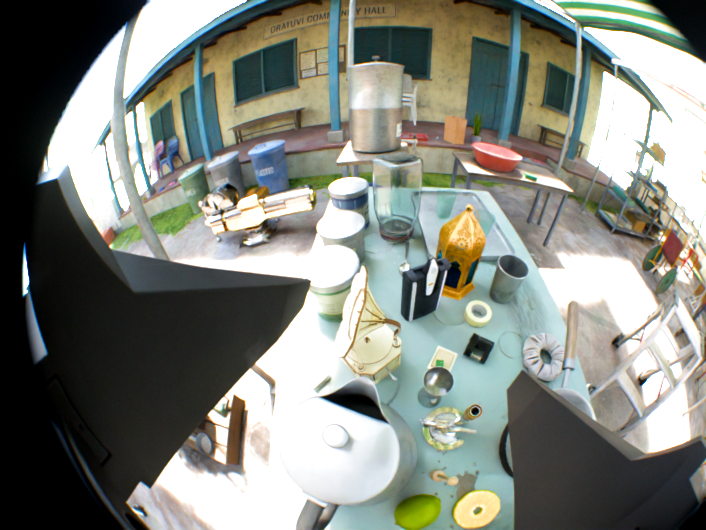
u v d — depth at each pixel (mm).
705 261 1690
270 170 2106
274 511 190
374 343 370
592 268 1740
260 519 484
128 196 211
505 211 2272
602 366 1078
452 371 394
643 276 1727
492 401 353
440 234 455
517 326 458
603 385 813
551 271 1676
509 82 1887
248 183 2688
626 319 1324
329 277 391
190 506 320
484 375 387
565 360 309
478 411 214
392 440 187
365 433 188
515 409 64
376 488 152
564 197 1504
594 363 1104
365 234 652
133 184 213
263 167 2043
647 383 884
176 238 1942
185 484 432
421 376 388
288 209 1664
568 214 2435
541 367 372
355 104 742
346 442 167
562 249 1895
